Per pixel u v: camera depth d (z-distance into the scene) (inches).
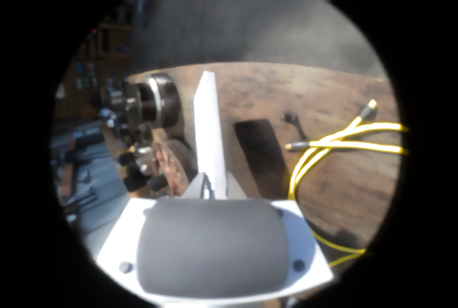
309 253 2.02
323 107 5.97
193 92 12.08
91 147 59.01
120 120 34.46
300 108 6.77
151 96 12.79
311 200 7.74
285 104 7.25
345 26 21.48
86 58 90.82
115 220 28.45
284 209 3.06
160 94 12.41
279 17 30.71
